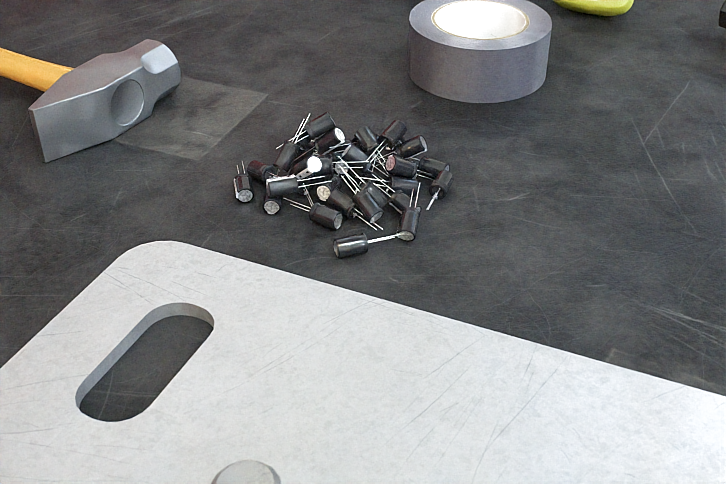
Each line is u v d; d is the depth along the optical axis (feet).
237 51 2.863
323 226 2.143
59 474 1.539
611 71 2.756
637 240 2.100
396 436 1.604
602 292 1.957
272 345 1.783
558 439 1.598
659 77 2.726
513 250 2.071
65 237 2.111
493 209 2.196
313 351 1.770
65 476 1.535
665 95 2.639
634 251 2.068
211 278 1.943
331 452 1.576
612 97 2.630
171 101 2.613
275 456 1.569
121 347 1.800
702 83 2.697
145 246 2.030
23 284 1.980
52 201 2.225
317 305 1.875
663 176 2.308
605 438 1.599
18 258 2.050
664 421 1.629
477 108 2.579
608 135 2.464
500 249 2.074
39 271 2.014
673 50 2.869
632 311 1.909
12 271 2.014
